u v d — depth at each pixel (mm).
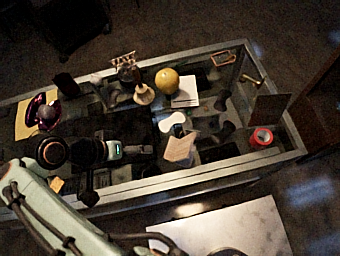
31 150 239
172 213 1438
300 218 1317
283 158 605
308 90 1108
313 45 1949
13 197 182
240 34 2104
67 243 137
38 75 2193
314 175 1426
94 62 2161
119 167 1109
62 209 166
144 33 2267
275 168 799
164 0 2505
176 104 708
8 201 177
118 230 1426
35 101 693
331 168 1428
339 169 1415
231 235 575
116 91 764
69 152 276
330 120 1062
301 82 1775
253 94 1776
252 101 1747
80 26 2171
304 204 1352
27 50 2426
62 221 157
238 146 1085
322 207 1324
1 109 846
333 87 1148
